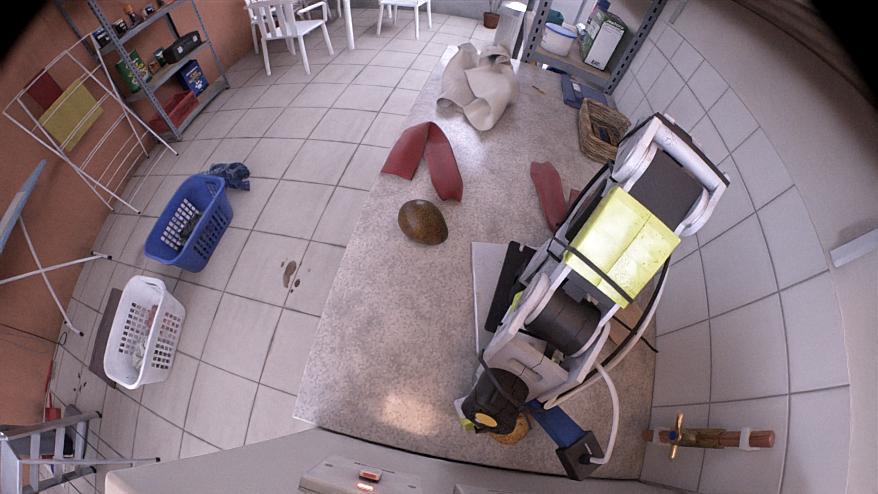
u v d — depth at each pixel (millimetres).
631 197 175
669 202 163
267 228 1496
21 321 794
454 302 500
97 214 1337
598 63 725
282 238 1485
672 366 447
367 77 1940
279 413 1258
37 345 954
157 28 944
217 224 1436
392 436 438
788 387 191
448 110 636
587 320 229
